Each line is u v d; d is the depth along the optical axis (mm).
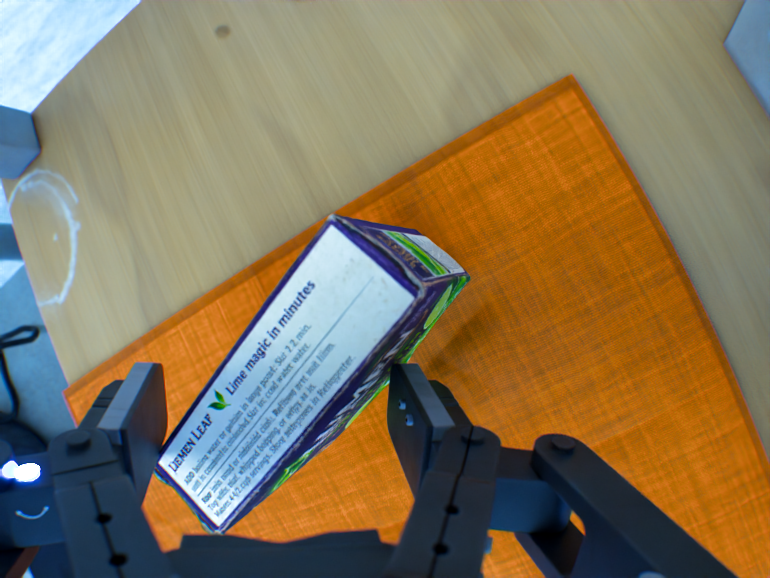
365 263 103
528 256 164
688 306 150
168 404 210
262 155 192
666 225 152
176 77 204
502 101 165
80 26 340
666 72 149
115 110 215
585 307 159
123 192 215
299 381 109
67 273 228
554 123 159
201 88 200
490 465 94
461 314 172
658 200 152
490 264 168
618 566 74
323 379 108
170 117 205
